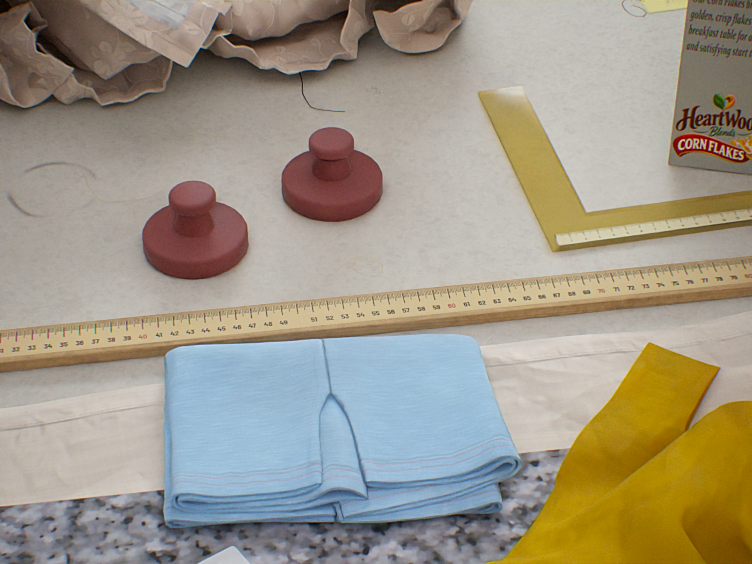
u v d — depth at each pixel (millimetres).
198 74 1418
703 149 1307
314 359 1122
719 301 1202
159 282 1219
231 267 1226
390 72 1420
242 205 1286
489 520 1044
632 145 1342
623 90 1400
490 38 1459
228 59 1435
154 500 1057
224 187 1302
